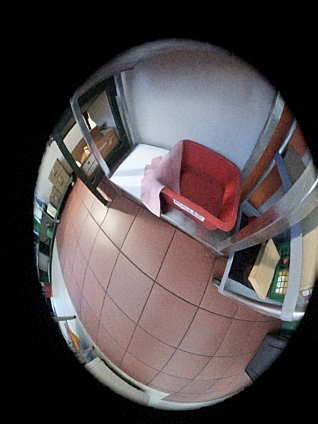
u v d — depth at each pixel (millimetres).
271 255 331
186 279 507
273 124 82
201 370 266
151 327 411
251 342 286
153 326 414
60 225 605
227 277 348
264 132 136
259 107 99
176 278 510
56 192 433
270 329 259
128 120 393
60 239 538
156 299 471
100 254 536
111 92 181
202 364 294
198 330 405
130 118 397
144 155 522
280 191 255
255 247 399
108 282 482
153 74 154
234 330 374
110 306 428
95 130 423
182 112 320
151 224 604
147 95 272
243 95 111
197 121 329
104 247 553
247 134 232
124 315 422
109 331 353
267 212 122
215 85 144
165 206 416
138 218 617
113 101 250
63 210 689
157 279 507
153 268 525
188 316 439
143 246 563
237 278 359
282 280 234
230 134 290
